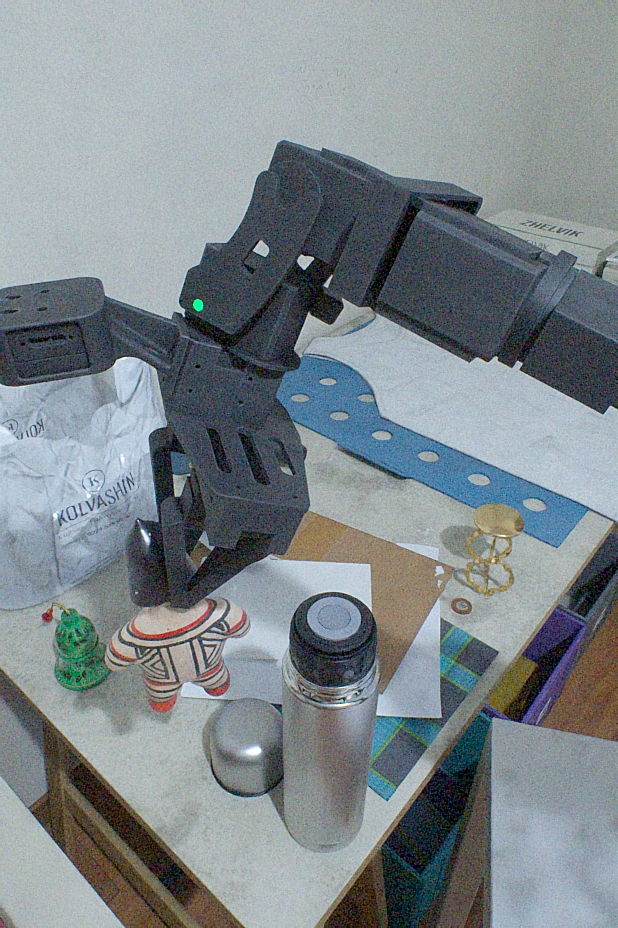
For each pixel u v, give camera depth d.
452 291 0.221
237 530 0.264
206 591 0.343
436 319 0.226
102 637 0.750
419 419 1.101
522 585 0.817
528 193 1.896
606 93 1.692
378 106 1.249
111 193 0.899
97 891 1.221
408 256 0.224
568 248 1.508
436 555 0.857
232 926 1.177
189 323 0.297
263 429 0.315
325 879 0.551
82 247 0.897
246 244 0.265
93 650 0.687
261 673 0.710
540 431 1.074
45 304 0.266
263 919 0.527
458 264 0.218
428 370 1.234
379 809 0.598
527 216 1.688
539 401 1.149
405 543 0.874
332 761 0.479
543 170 1.877
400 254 0.225
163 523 0.300
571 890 0.511
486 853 0.563
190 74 0.919
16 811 0.594
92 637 0.682
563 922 0.494
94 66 0.814
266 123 1.058
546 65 1.683
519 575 0.831
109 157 0.876
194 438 0.282
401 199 0.222
